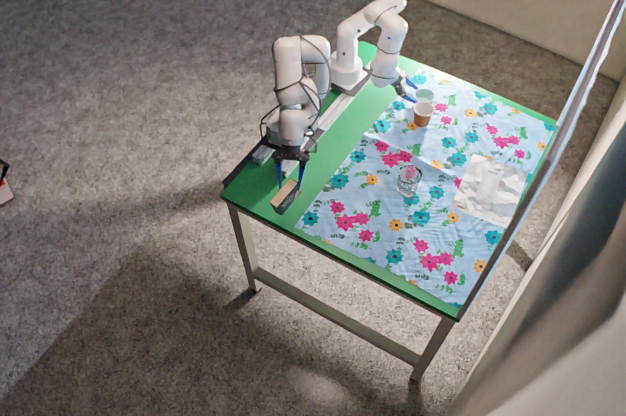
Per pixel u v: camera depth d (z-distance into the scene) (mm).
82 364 2551
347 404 2425
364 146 2104
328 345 2575
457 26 3755
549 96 3378
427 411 2392
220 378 2505
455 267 1823
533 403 808
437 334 1928
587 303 855
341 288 2727
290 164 2020
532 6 3424
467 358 2513
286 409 2422
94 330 2643
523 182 1995
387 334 2593
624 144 1511
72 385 2496
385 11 1811
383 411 2401
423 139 2115
